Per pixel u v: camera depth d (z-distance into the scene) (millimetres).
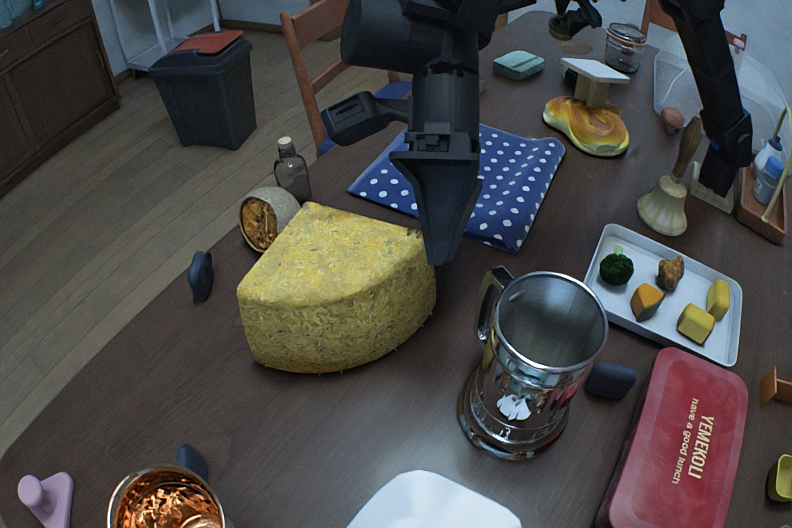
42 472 364
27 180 2134
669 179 520
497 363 315
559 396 305
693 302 459
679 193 511
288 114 2230
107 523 240
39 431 397
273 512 354
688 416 320
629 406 391
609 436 374
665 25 1248
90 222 1808
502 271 354
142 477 271
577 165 640
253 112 2093
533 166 605
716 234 532
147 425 410
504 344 293
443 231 344
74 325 1433
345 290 383
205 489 266
